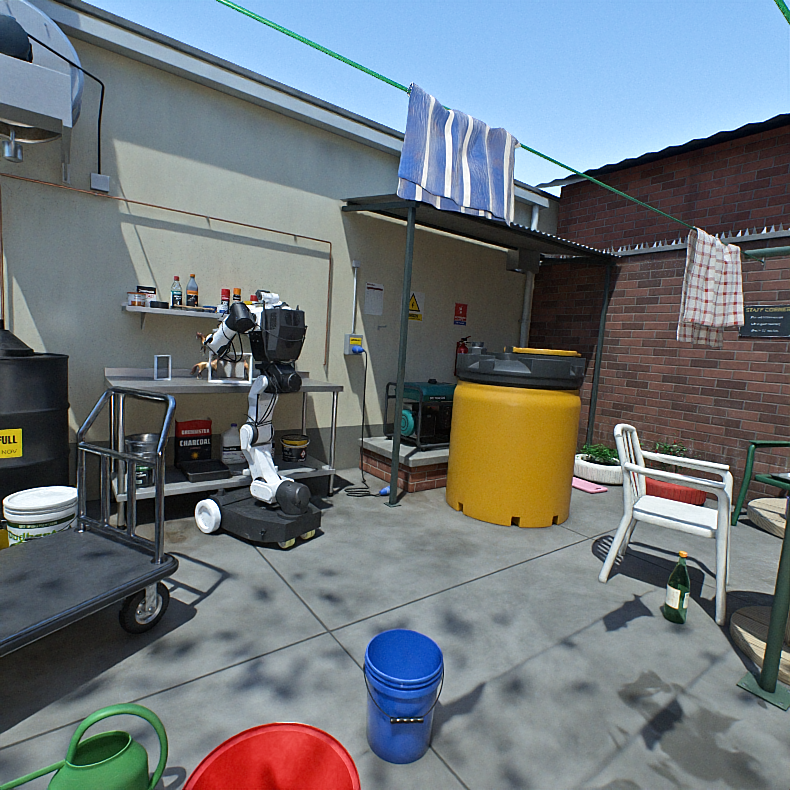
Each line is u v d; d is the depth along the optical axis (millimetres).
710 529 2242
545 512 3227
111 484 2994
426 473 3888
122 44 2882
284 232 3738
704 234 1385
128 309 2980
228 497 2854
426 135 734
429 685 1322
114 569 1753
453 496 3502
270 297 2762
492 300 5319
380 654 1499
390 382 4298
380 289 4387
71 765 1057
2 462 2379
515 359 3276
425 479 3890
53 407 2552
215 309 3427
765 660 1733
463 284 5020
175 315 3357
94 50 2904
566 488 3322
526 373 3100
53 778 1068
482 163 813
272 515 2701
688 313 1399
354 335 4184
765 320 3843
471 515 3339
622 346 4827
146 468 2860
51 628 1432
